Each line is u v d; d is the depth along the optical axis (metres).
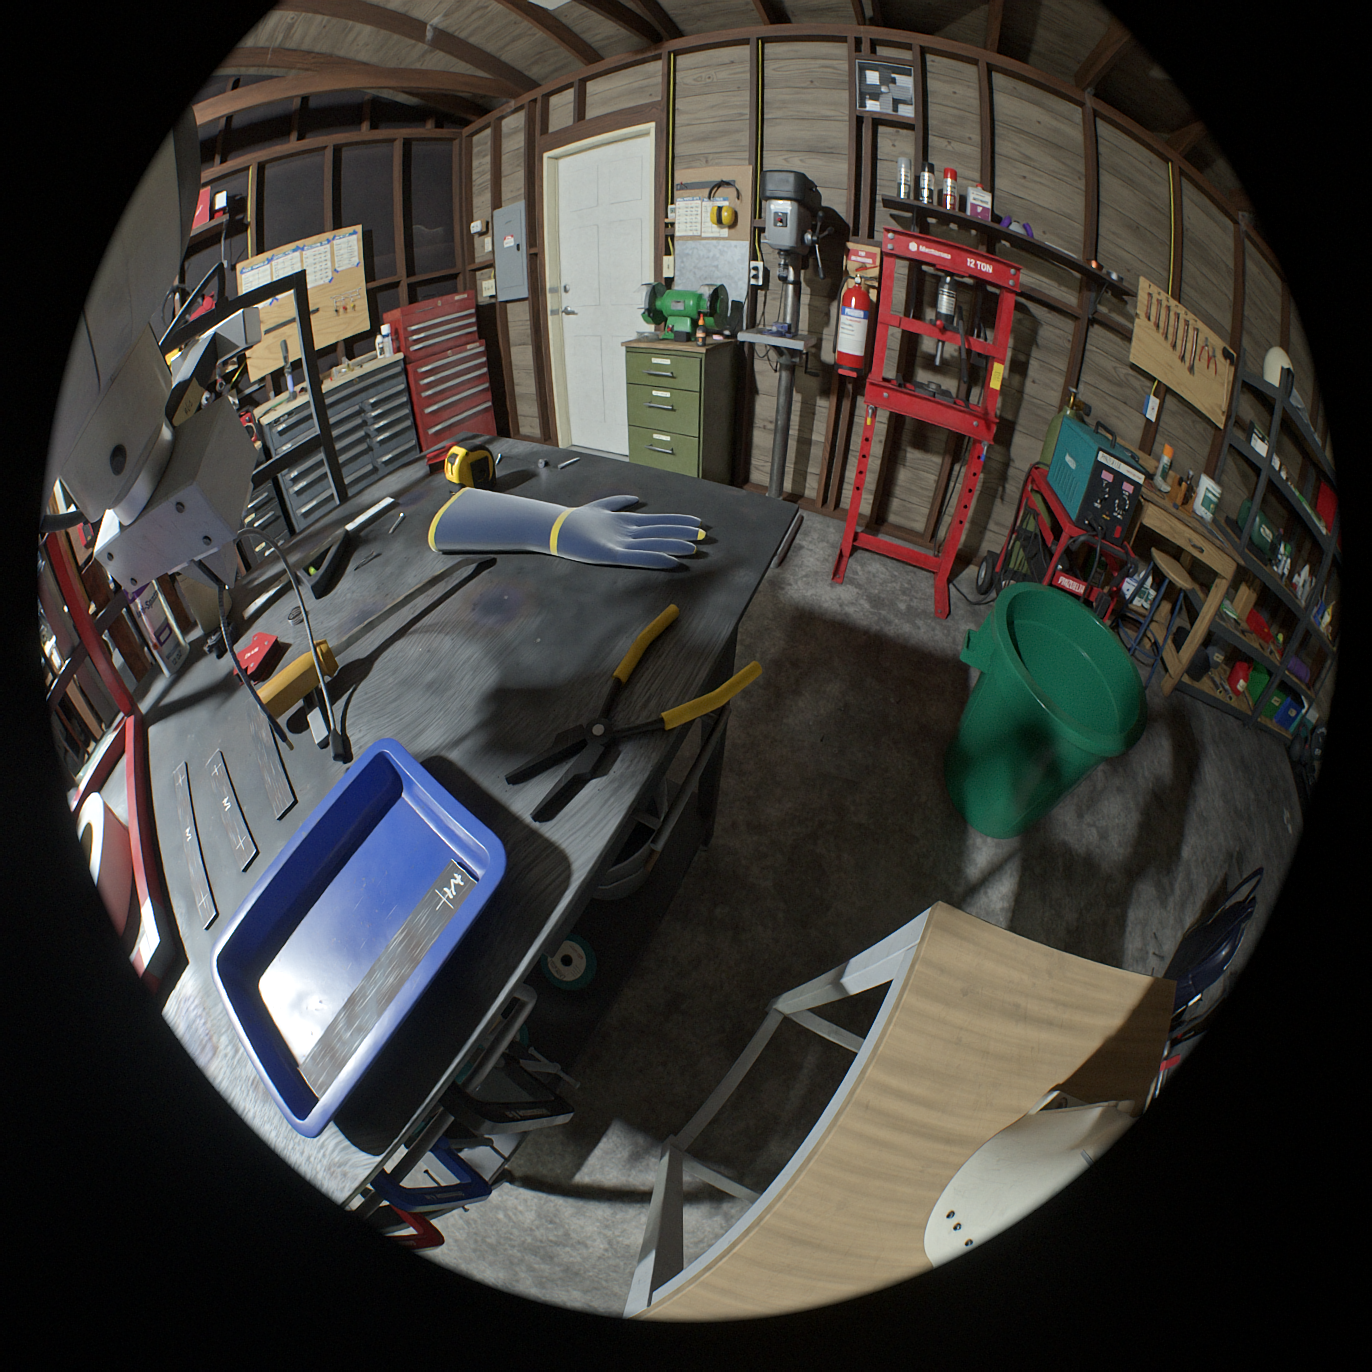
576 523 0.459
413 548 0.480
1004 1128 0.079
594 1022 0.555
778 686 1.502
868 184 1.446
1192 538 0.903
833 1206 0.076
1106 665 0.860
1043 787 0.774
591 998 0.593
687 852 0.853
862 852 1.020
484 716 0.302
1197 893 0.432
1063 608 1.001
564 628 0.381
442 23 0.895
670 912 0.917
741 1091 0.555
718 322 1.930
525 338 2.932
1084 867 0.793
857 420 2.176
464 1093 0.139
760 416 2.442
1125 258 0.914
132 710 0.157
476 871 0.208
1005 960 0.196
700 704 0.308
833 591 1.919
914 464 2.126
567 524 0.455
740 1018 0.702
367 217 1.806
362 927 0.159
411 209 2.099
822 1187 0.092
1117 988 0.120
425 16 0.770
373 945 0.153
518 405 3.303
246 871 0.147
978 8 0.500
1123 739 0.586
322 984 0.117
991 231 1.201
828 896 0.933
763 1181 0.355
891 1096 0.140
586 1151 0.411
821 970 0.780
